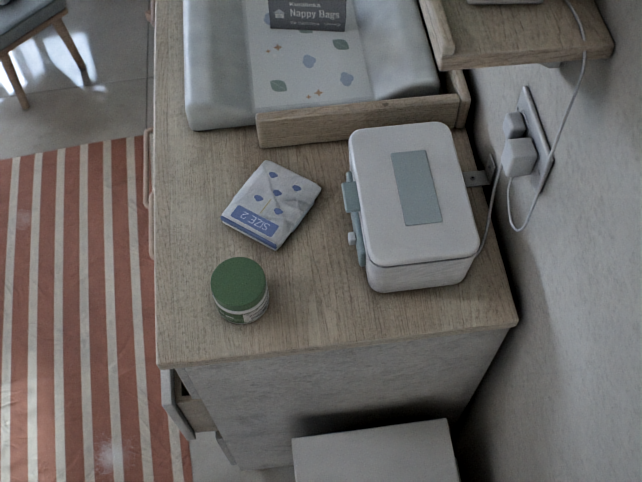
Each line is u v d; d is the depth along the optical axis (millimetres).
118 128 2302
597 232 751
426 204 982
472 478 1478
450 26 661
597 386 791
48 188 2185
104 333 1949
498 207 1101
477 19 666
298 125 1119
